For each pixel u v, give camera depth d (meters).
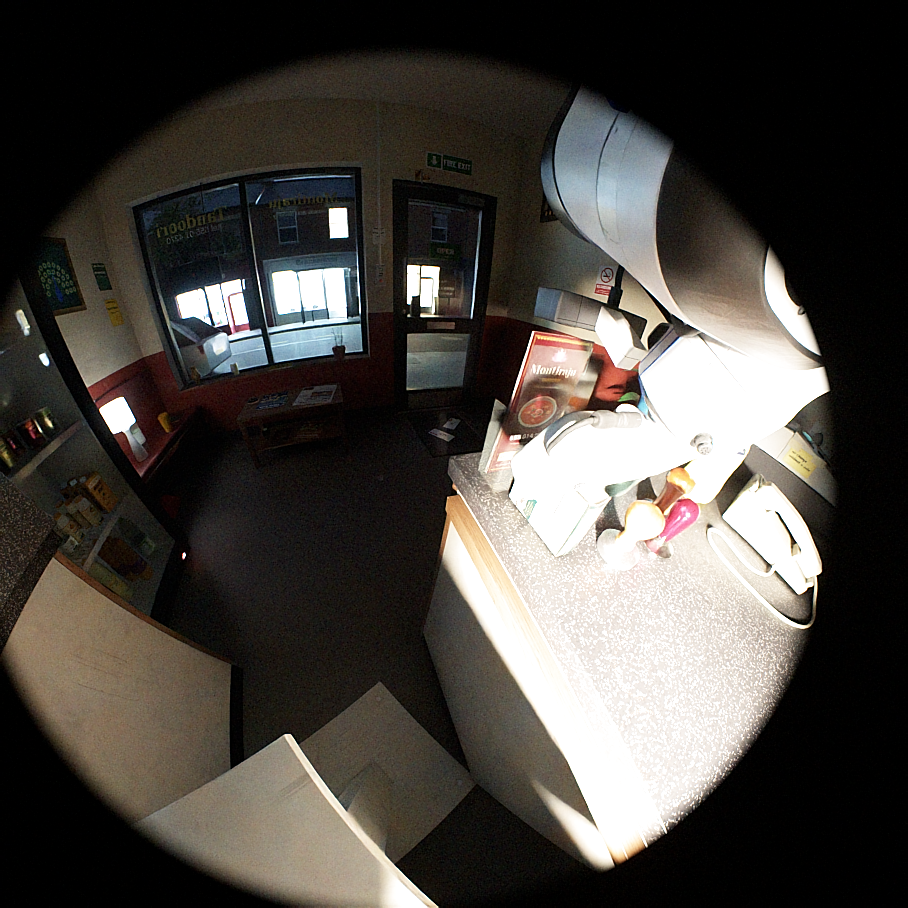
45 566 0.225
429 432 2.253
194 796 0.080
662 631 0.174
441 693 0.766
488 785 0.391
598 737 0.136
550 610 0.213
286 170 1.035
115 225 0.780
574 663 0.177
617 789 0.100
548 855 0.312
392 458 1.966
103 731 0.210
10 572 0.148
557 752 0.185
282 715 0.715
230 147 0.764
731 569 0.205
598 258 1.060
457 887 0.276
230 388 1.922
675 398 0.096
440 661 0.703
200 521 1.444
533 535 0.285
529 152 1.053
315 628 1.002
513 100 0.644
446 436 2.207
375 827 0.250
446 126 0.938
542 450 0.156
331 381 2.168
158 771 0.268
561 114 0.051
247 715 0.693
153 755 0.282
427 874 0.317
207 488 1.695
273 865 0.058
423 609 1.083
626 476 0.186
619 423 0.117
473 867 0.323
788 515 0.167
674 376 0.094
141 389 1.434
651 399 0.111
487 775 0.395
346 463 1.918
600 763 0.121
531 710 0.241
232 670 0.754
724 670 0.123
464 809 0.480
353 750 0.637
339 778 0.558
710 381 0.075
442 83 0.593
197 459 1.998
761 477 0.258
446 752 0.632
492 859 0.336
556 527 0.251
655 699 0.129
